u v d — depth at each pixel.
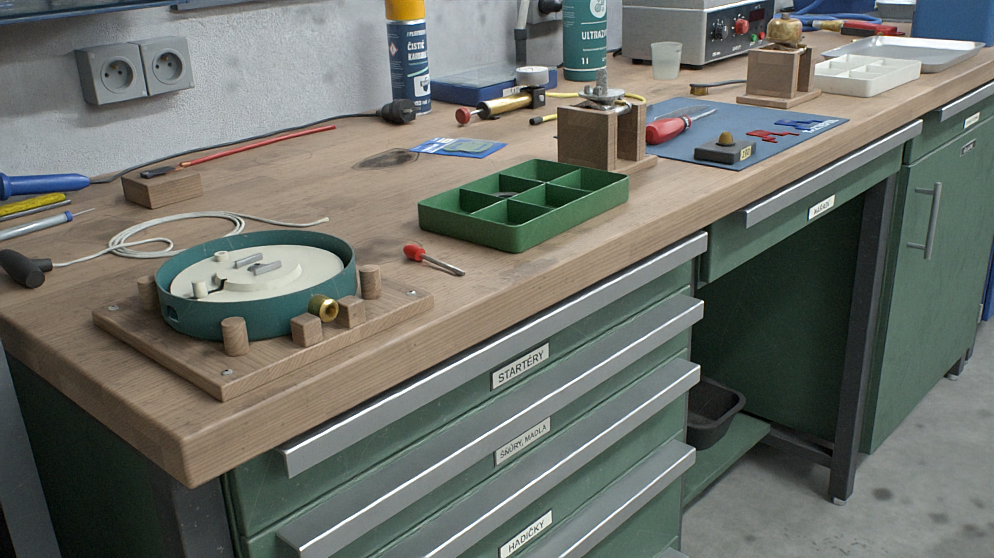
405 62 1.453
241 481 0.697
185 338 0.719
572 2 1.651
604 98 1.097
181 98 1.310
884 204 1.661
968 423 2.204
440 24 1.641
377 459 0.802
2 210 1.055
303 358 0.694
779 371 1.975
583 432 1.015
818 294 1.854
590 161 1.118
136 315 0.763
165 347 0.705
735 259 1.224
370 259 0.900
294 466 0.688
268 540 0.731
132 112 1.262
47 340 0.757
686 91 1.587
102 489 0.935
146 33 1.250
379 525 0.825
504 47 1.778
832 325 1.854
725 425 1.907
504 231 0.894
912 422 2.218
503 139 1.324
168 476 0.673
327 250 0.833
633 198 1.047
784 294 1.908
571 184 1.062
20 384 1.027
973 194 1.994
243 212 1.054
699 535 1.861
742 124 1.340
